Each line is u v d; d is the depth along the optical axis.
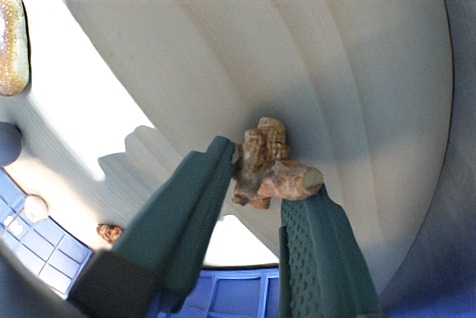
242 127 0.092
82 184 0.168
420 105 0.062
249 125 0.091
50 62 0.078
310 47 0.062
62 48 0.072
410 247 0.150
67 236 0.382
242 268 0.228
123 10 0.060
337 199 0.113
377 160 0.088
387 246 0.150
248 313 0.166
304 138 0.089
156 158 0.117
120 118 0.101
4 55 0.051
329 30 0.056
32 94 0.098
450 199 0.070
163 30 0.066
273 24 0.059
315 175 0.060
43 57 0.076
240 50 0.068
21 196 0.301
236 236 0.166
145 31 0.067
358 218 0.124
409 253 0.151
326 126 0.083
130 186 0.145
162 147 0.110
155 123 0.099
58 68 0.081
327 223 0.051
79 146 0.126
